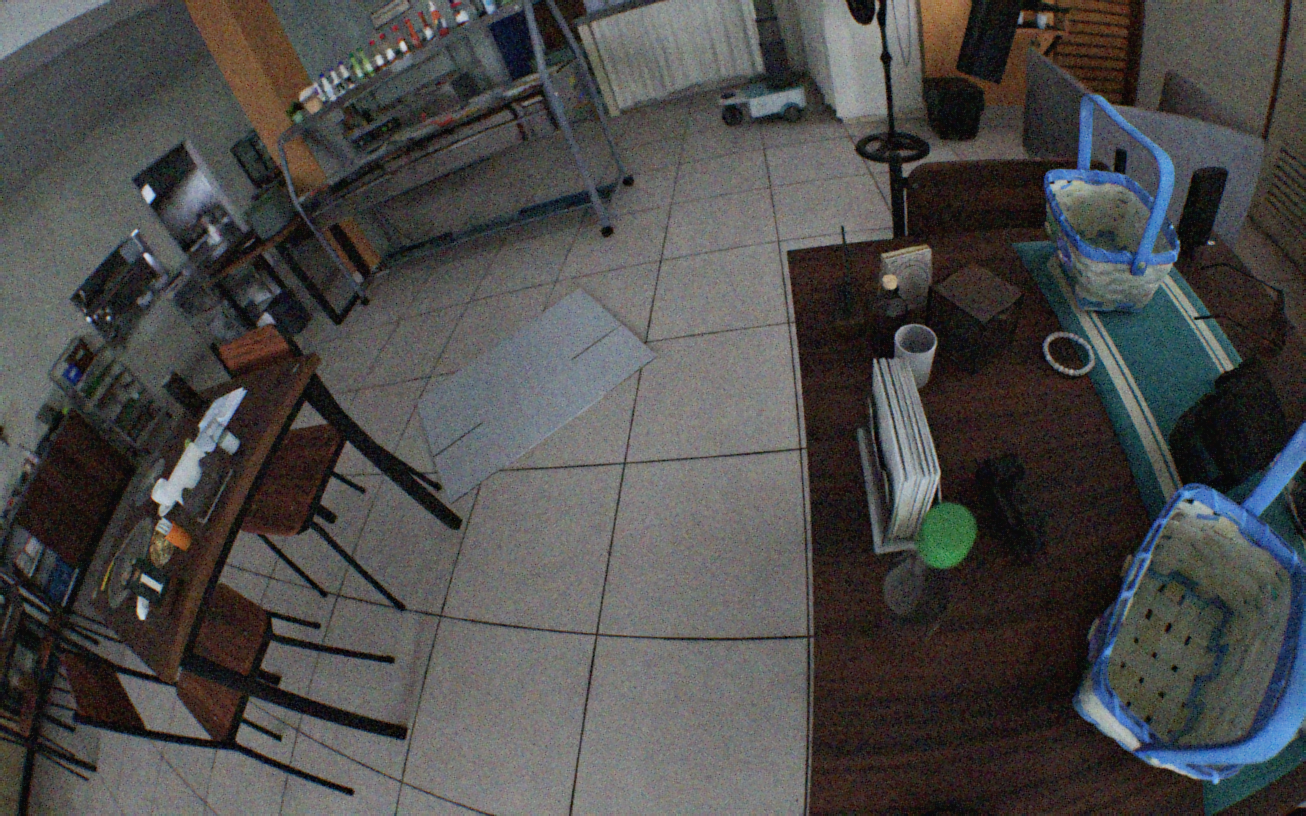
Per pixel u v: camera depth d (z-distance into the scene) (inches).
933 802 9.94
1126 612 9.73
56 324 89.58
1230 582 8.14
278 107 85.04
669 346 70.14
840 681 13.35
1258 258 45.33
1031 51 49.08
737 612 43.79
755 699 37.95
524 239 107.77
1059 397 16.91
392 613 53.03
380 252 121.33
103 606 25.93
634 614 46.35
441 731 41.76
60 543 76.97
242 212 177.35
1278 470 6.24
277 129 89.57
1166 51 58.52
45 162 71.36
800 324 23.84
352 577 58.32
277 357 44.87
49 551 78.06
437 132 79.18
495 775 37.76
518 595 50.92
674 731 37.77
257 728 40.25
